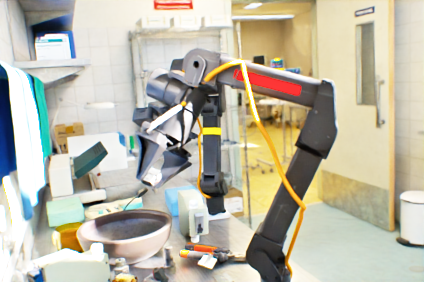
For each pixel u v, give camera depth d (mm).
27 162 583
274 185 4978
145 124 697
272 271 749
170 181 1869
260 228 761
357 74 3467
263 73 706
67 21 2651
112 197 1669
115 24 3275
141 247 965
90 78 3256
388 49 3101
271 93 708
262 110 10653
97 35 3235
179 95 758
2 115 705
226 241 1134
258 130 10135
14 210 1080
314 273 2730
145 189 1326
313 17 4042
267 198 4472
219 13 3575
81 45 3202
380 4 3123
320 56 3926
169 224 1039
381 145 3296
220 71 716
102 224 1138
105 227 1141
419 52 3090
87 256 857
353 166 3660
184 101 757
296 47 11635
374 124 3343
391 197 3285
